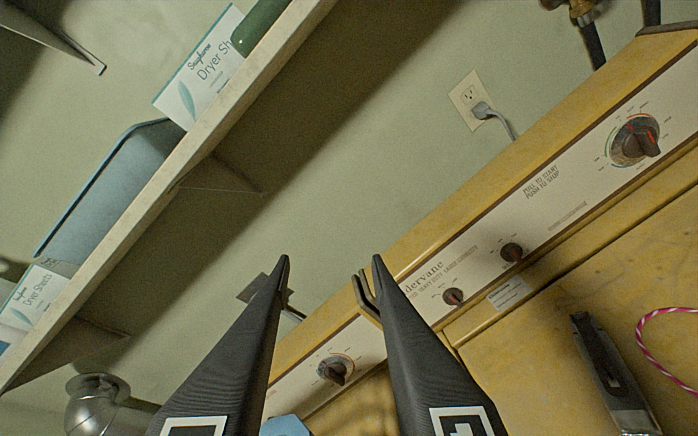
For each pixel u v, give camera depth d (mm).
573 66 591
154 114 504
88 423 723
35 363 574
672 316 348
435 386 92
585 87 469
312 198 637
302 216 655
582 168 453
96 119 492
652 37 434
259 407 96
